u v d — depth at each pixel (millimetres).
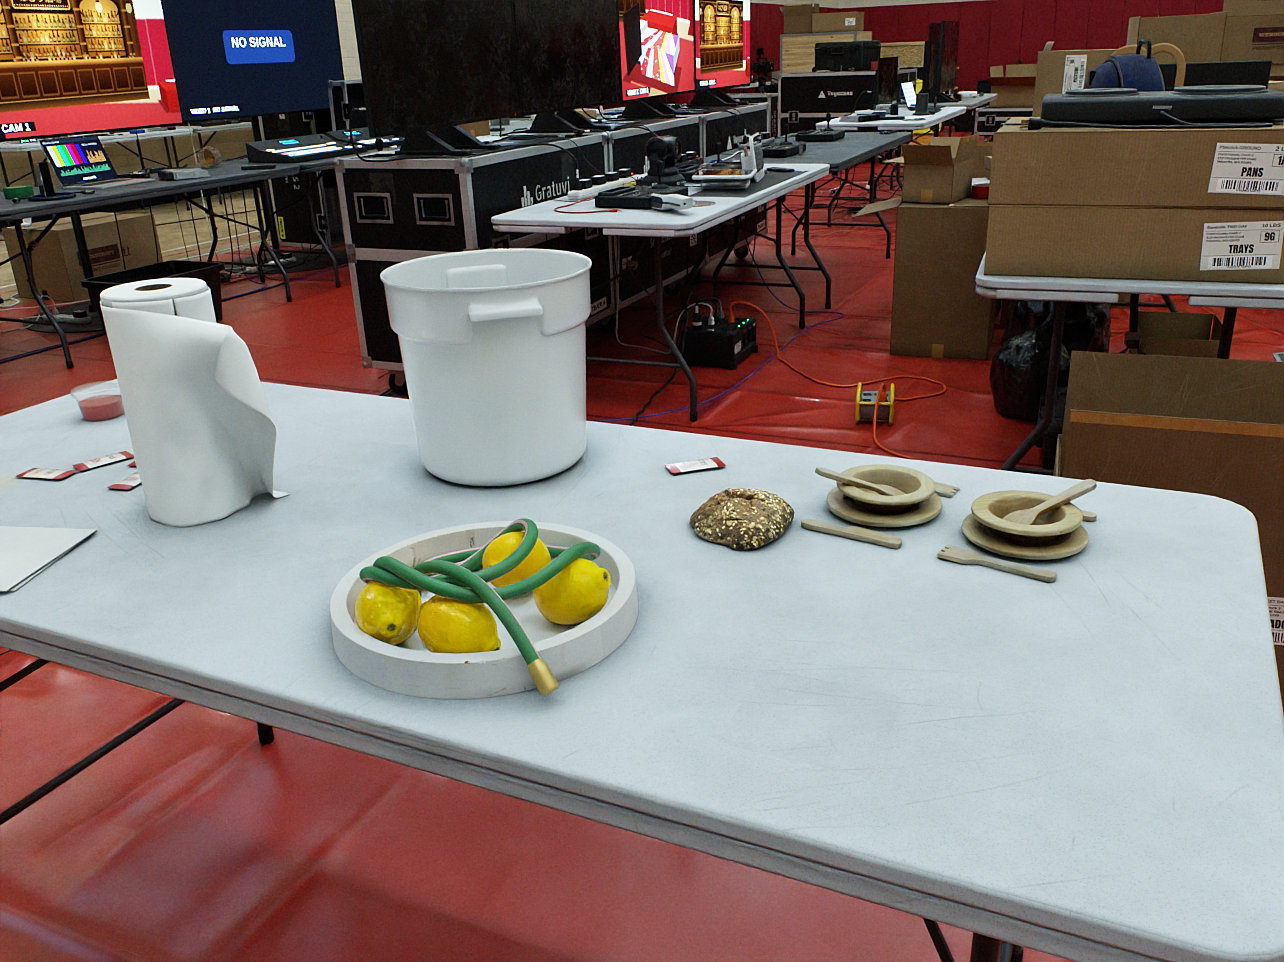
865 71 11658
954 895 707
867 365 4439
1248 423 1901
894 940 1594
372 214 3897
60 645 1067
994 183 2408
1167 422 1949
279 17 6901
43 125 5440
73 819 1926
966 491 1303
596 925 1644
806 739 850
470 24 3961
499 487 1373
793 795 787
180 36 6297
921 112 7850
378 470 1446
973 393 4035
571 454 1400
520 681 925
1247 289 2264
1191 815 750
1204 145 2234
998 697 894
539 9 4388
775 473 1381
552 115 4706
